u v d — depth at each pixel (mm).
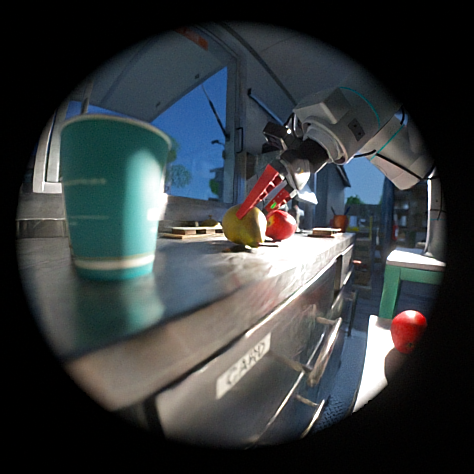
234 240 318
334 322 289
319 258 289
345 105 223
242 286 128
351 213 7831
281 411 224
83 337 61
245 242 297
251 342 140
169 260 200
